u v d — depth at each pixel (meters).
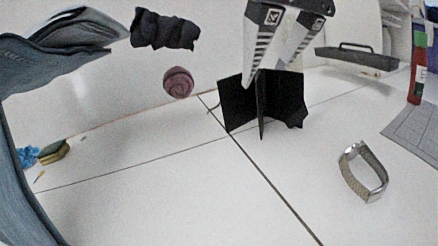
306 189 0.156
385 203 0.104
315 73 0.517
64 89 0.361
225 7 0.420
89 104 0.406
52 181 0.227
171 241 0.131
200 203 0.169
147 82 0.443
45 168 0.274
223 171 0.207
